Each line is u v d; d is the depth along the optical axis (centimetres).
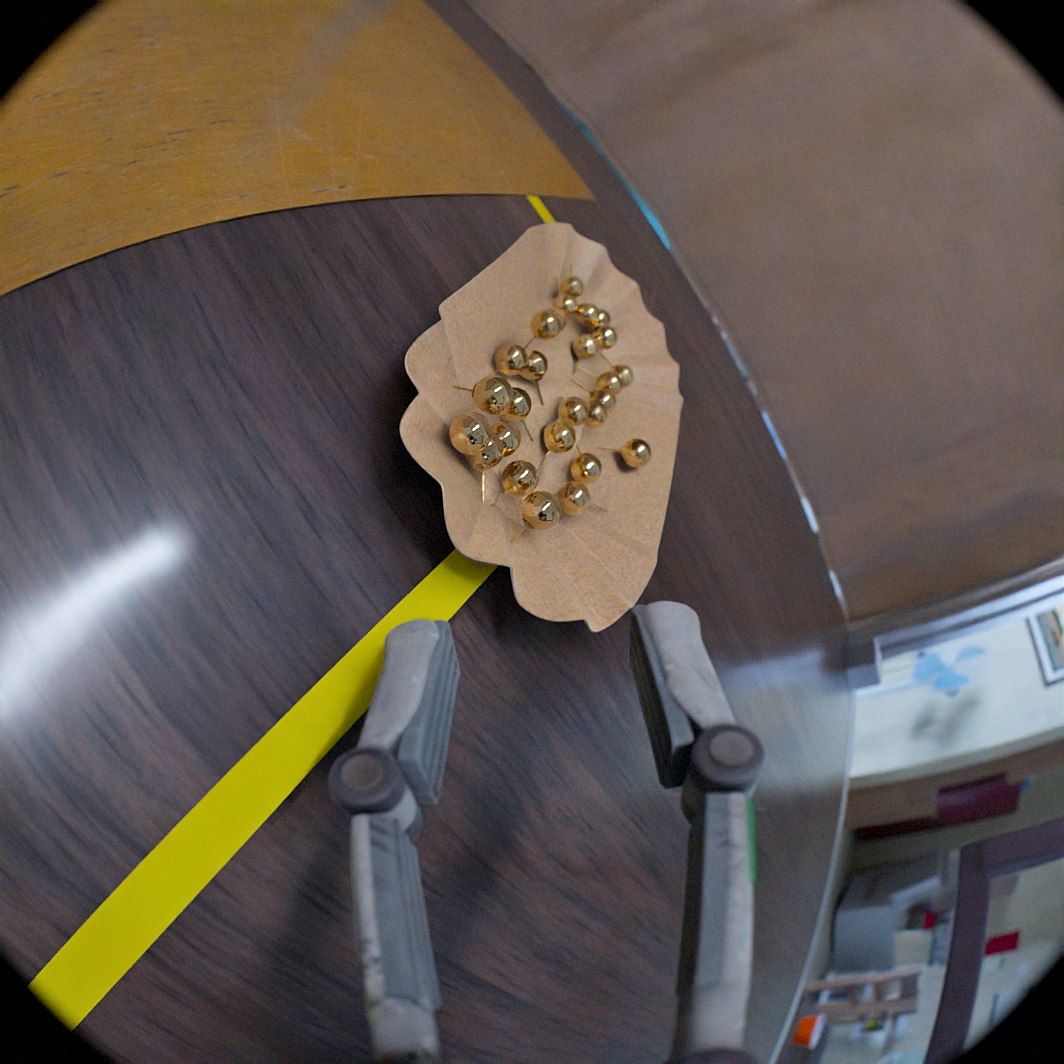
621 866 15.9
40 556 6.9
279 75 14.3
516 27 36.7
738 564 30.8
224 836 8.0
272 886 8.3
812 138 33.3
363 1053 7.4
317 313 13.6
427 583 14.0
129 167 9.2
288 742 9.9
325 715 10.7
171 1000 5.3
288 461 11.9
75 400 8.0
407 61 21.9
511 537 16.1
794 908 26.2
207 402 10.6
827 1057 180.4
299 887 8.7
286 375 12.4
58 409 7.6
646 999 14.4
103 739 6.9
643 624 10.1
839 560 51.5
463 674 13.9
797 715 32.9
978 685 178.2
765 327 45.5
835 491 50.4
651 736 9.0
